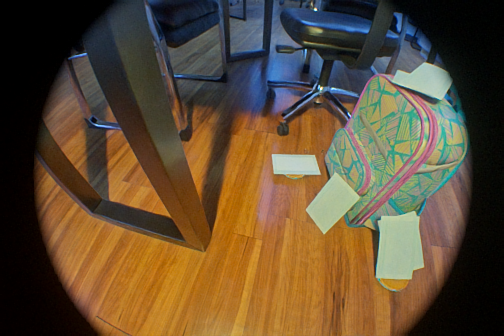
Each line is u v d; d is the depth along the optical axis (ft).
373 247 1.862
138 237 1.864
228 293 1.583
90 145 2.736
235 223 2.007
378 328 1.388
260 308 1.515
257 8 12.121
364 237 1.933
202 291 1.584
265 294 1.587
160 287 1.582
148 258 1.737
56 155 1.350
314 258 1.794
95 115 3.274
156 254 1.767
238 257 1.785
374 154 1.572
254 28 7.702
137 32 0.553
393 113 1.352
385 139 1.444
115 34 0.474
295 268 1.732
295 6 14.027
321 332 1.398
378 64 5.522
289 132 3.030
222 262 1.751
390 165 1.386
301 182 2.386
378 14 1.446
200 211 1.465
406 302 1.504
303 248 1.855
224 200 2.185
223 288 1.608
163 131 0.828
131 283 1.581
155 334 1.344
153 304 1.489
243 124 3.133
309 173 2.320
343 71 4.846
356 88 4.205
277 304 1.537
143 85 0.648
